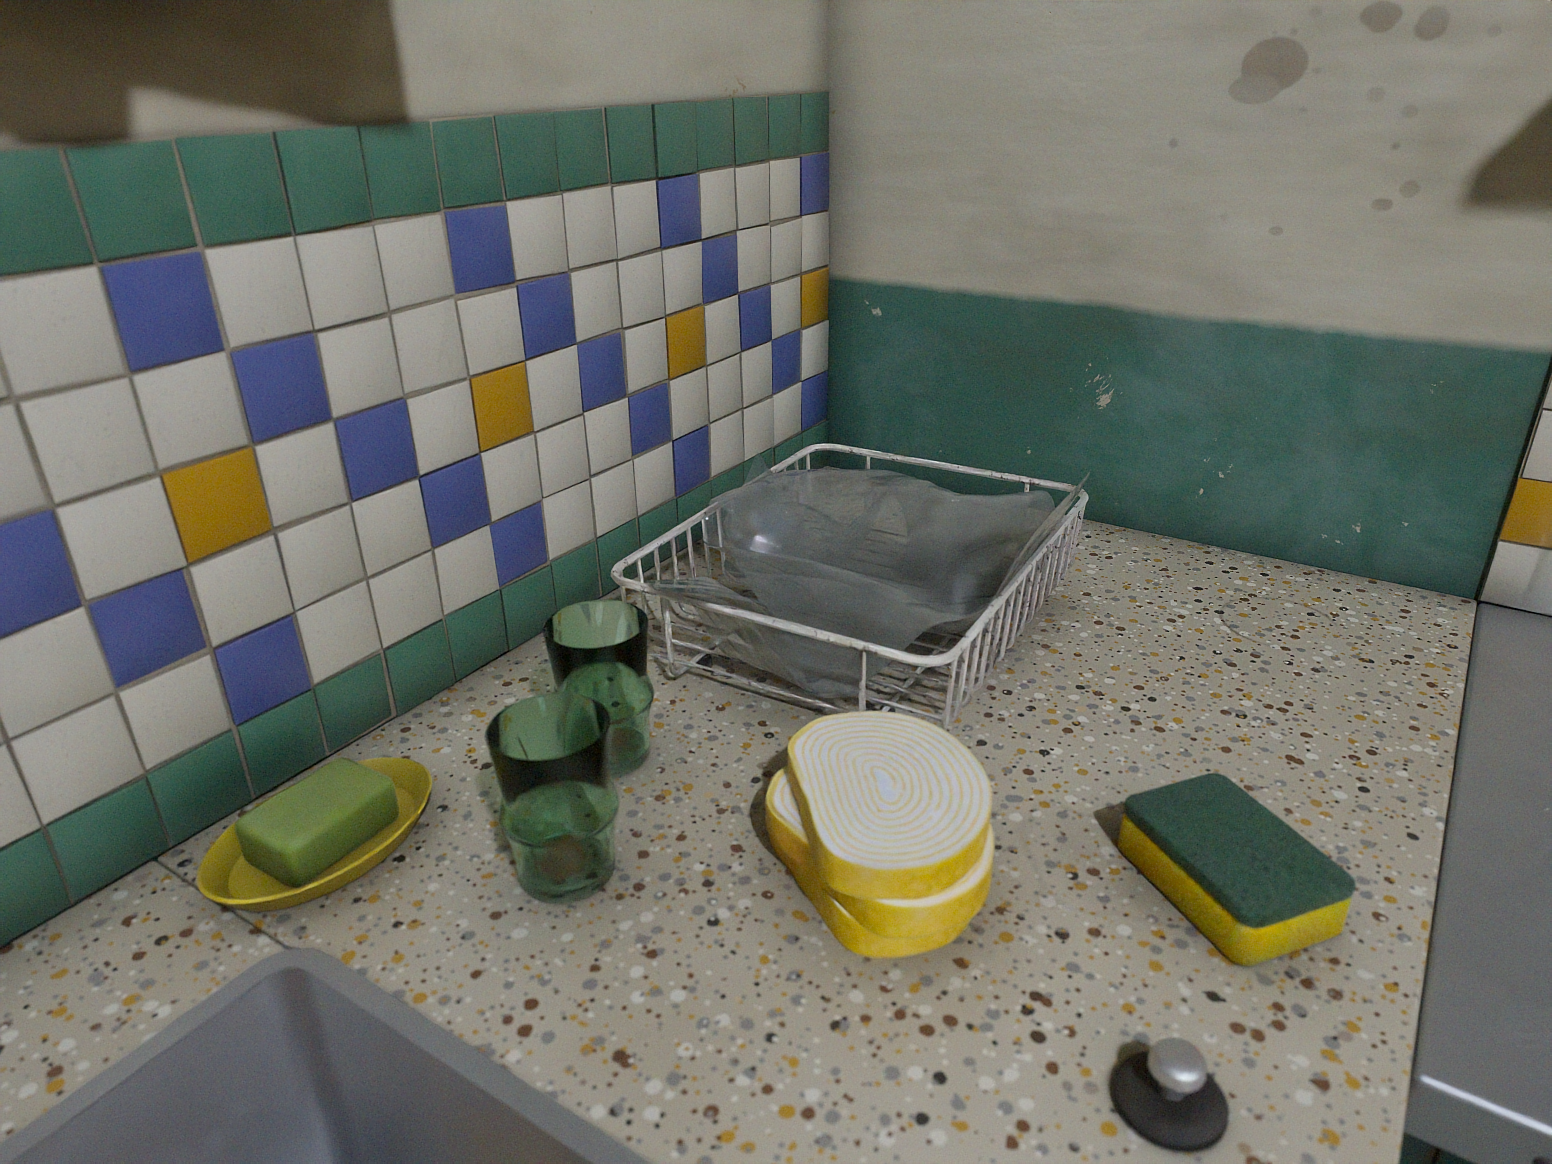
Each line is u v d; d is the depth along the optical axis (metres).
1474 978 0.484
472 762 0.643
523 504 0.736
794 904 0.532
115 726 0.533
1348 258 0.773
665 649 0.761
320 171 0.553
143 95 0.482
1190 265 0.833
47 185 0.454
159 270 0.500
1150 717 0.675
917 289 0.967
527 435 0.728
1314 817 0.586
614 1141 0.416
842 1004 0.476
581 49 0.691
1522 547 0.776
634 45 0.730
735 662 0.744
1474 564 0.804
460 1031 0.466
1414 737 0.651
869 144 0.939
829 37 0.922
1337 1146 0.412
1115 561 0.880
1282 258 0.796
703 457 0.904
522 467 0.727
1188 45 0.776
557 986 0.487
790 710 0.688
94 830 0.537
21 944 0.517
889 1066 0.446
